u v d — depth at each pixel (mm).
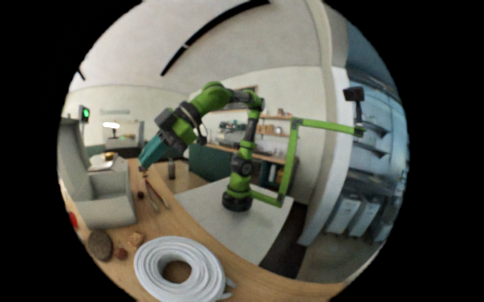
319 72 1194
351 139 560
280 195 427
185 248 139
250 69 2008
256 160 1570
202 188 683
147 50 920
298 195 1722
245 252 262
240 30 854
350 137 566
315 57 977
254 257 239
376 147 578
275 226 388
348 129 232
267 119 2036
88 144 1161
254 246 288
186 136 189
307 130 1570
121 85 1748
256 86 2059
